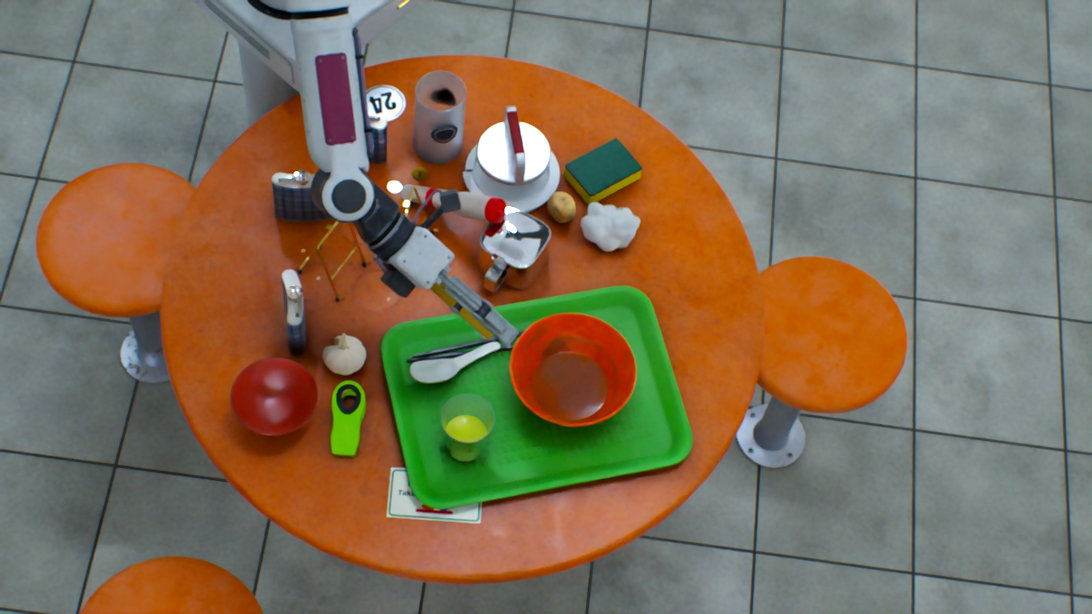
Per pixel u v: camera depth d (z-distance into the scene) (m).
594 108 2.715
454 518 2.358
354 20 2.597
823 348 2.884
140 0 3.681
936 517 3.234
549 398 2.433
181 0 3.690
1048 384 3.394
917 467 3.282
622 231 2.564
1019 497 3.268
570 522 2.368
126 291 2.830
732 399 2.481
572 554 2.346
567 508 2.378
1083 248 3.558
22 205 3.410
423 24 3.709
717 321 2.543
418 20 3.713
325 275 2.529
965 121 3.695
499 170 2.560
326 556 3.102
